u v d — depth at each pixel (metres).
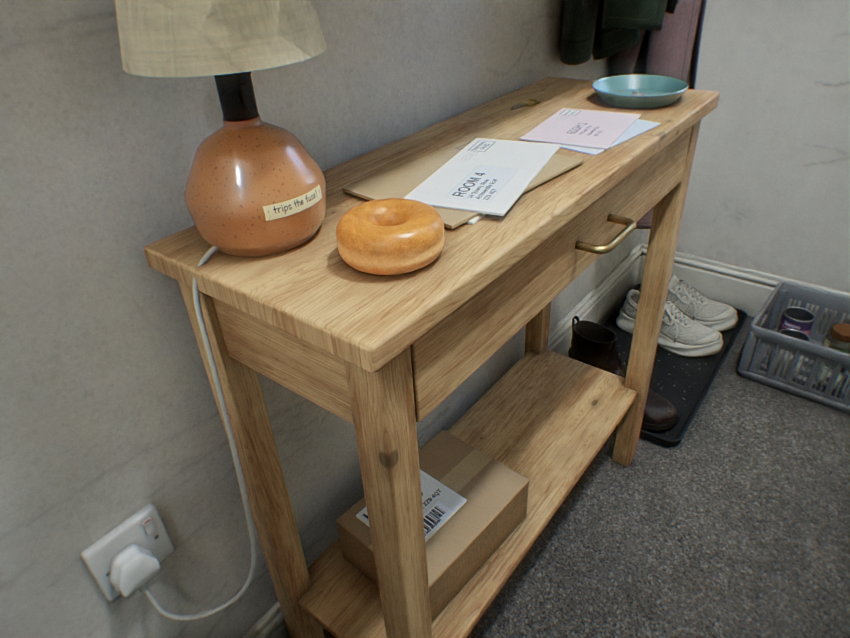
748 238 1.728
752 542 1.170
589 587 1.111
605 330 1.486
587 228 0.711
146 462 0.684
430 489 0.933
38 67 0.485
